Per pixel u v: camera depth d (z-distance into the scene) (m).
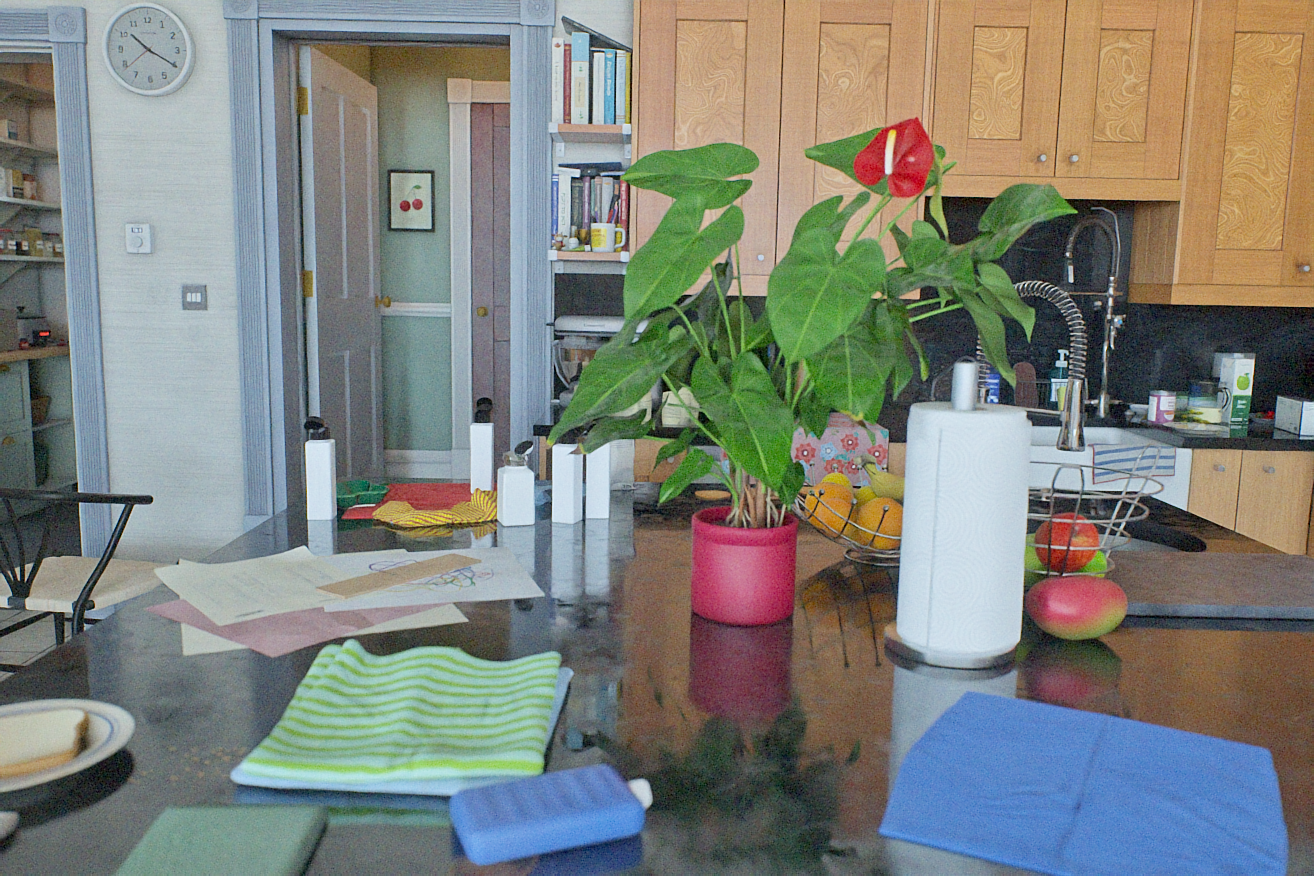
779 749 0.956
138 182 3.658
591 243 3.479
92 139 3.636
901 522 1.535
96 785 0.863
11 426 5.582
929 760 0.934
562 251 3.474
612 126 3.391
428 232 5.357
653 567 1.564
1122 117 3.324
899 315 1.233
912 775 0.904
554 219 3.498
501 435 5.502
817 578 1.523
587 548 1.669
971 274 1.221
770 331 1.342
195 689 1.067
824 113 3.316
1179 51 3.290
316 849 0.773
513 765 0.859
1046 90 3.304
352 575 1.483
